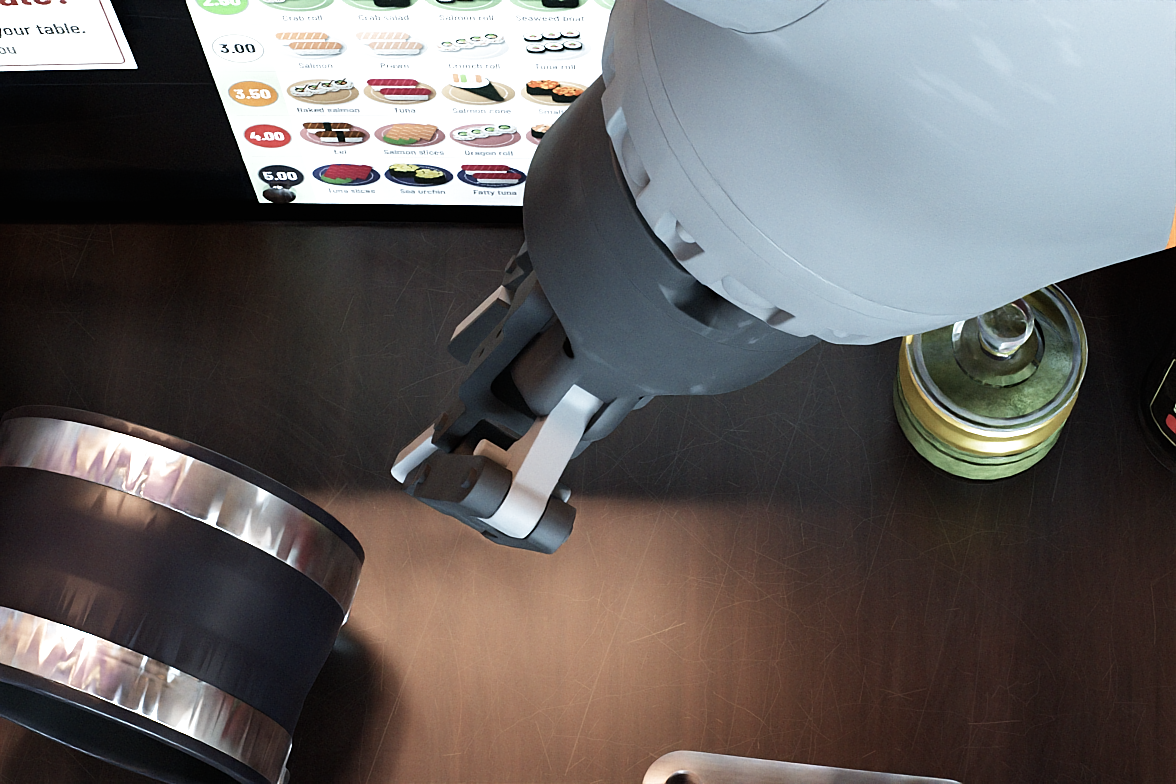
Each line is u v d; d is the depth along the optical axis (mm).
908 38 294
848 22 297
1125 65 284
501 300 560
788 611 846
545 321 487
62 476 721
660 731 829
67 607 705
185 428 888
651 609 849
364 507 871
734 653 841
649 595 851
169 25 801
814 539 858
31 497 723
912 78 301
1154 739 818
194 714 710
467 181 891
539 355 481
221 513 722
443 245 917
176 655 710
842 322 394
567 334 458
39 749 834
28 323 910
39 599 708
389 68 809
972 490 863
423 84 819
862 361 888
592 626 847
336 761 829
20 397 897
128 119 870
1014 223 331
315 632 756
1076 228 328
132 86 844
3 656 701
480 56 798
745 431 878
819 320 396
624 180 422
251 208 941
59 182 923
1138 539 852
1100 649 834
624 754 826
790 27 304
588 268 439
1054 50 286
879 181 340
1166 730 819
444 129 851
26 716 810
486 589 855
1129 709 824
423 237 919
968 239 347
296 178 894
